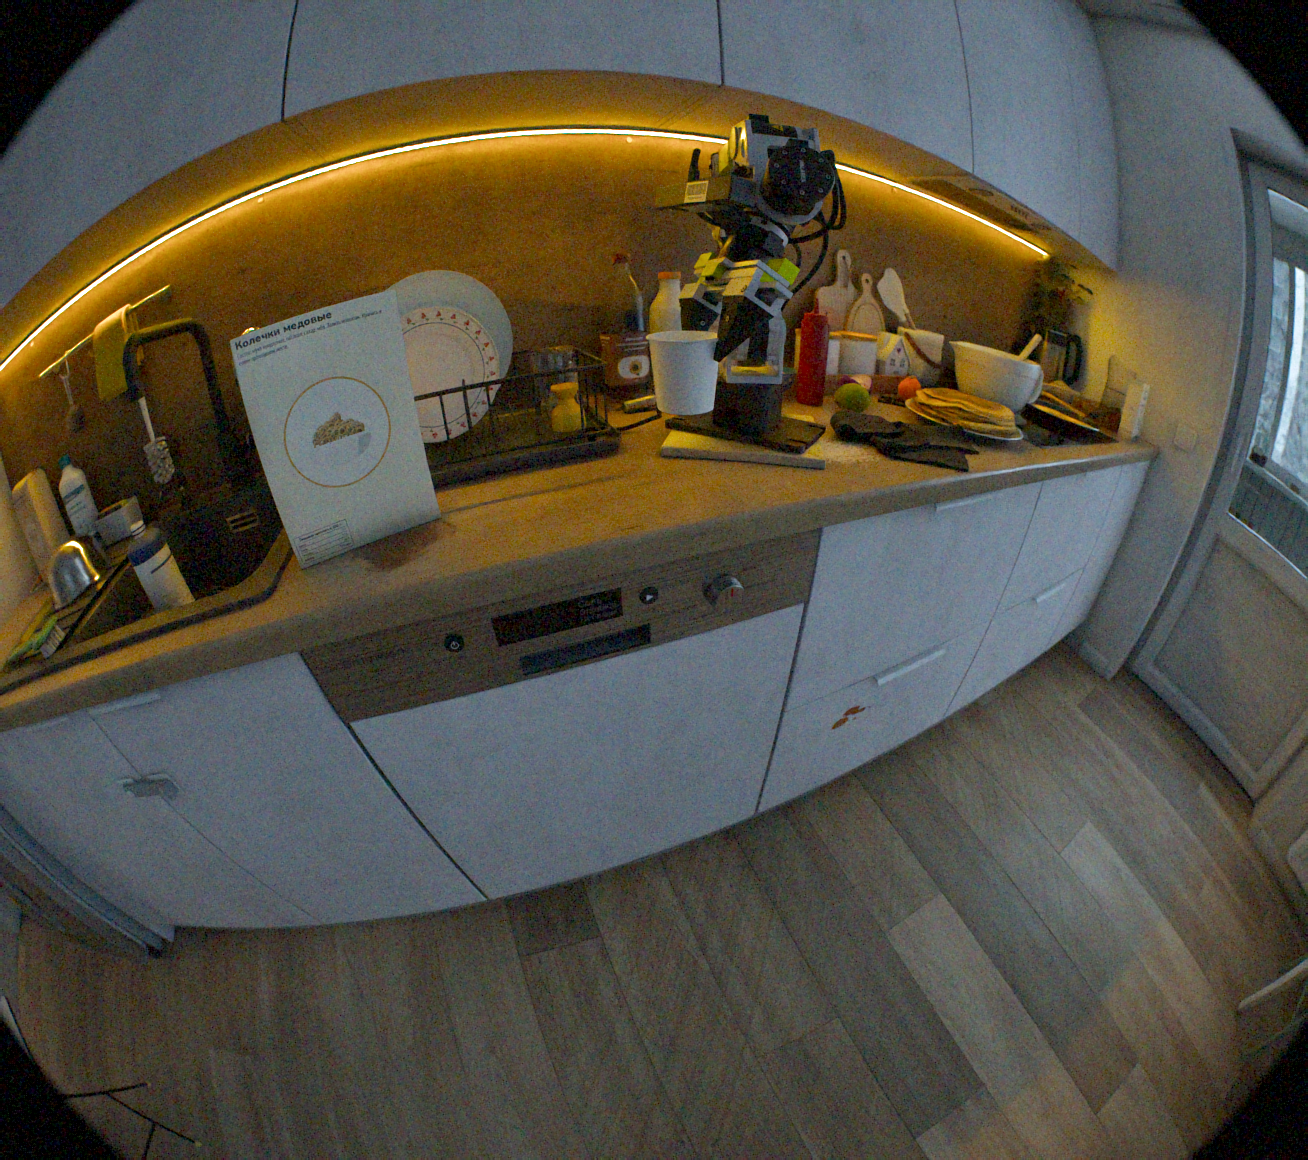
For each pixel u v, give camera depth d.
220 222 0.437
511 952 0.825
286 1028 0.539
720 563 0.531
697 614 0.561
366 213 0.570
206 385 0.592
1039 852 0.884
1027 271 1.100
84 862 0.359
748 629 0.612
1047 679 1.382
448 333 0.590
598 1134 0.489
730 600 0.537
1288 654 0.579
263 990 0.599
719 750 0.752
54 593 0.366
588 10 0.304
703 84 0.426
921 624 0.792
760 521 0.494
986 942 0.734
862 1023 0.652
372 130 0.408
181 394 0.571
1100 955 0.583
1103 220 0.730
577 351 0.709
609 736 0.630
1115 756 1.055
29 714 0.216
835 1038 0.636
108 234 0.224
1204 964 0.359
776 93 0.446
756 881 0.967
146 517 0.569
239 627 0.346
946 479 0.576
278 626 0.355
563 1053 0.640
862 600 0.676
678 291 0.790
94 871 0.380
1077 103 0.466
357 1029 0.601
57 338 0.314
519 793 0.634
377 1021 0.631
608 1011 0.725
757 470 0.577
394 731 0.494
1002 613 0.945
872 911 0.867
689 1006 0.733
